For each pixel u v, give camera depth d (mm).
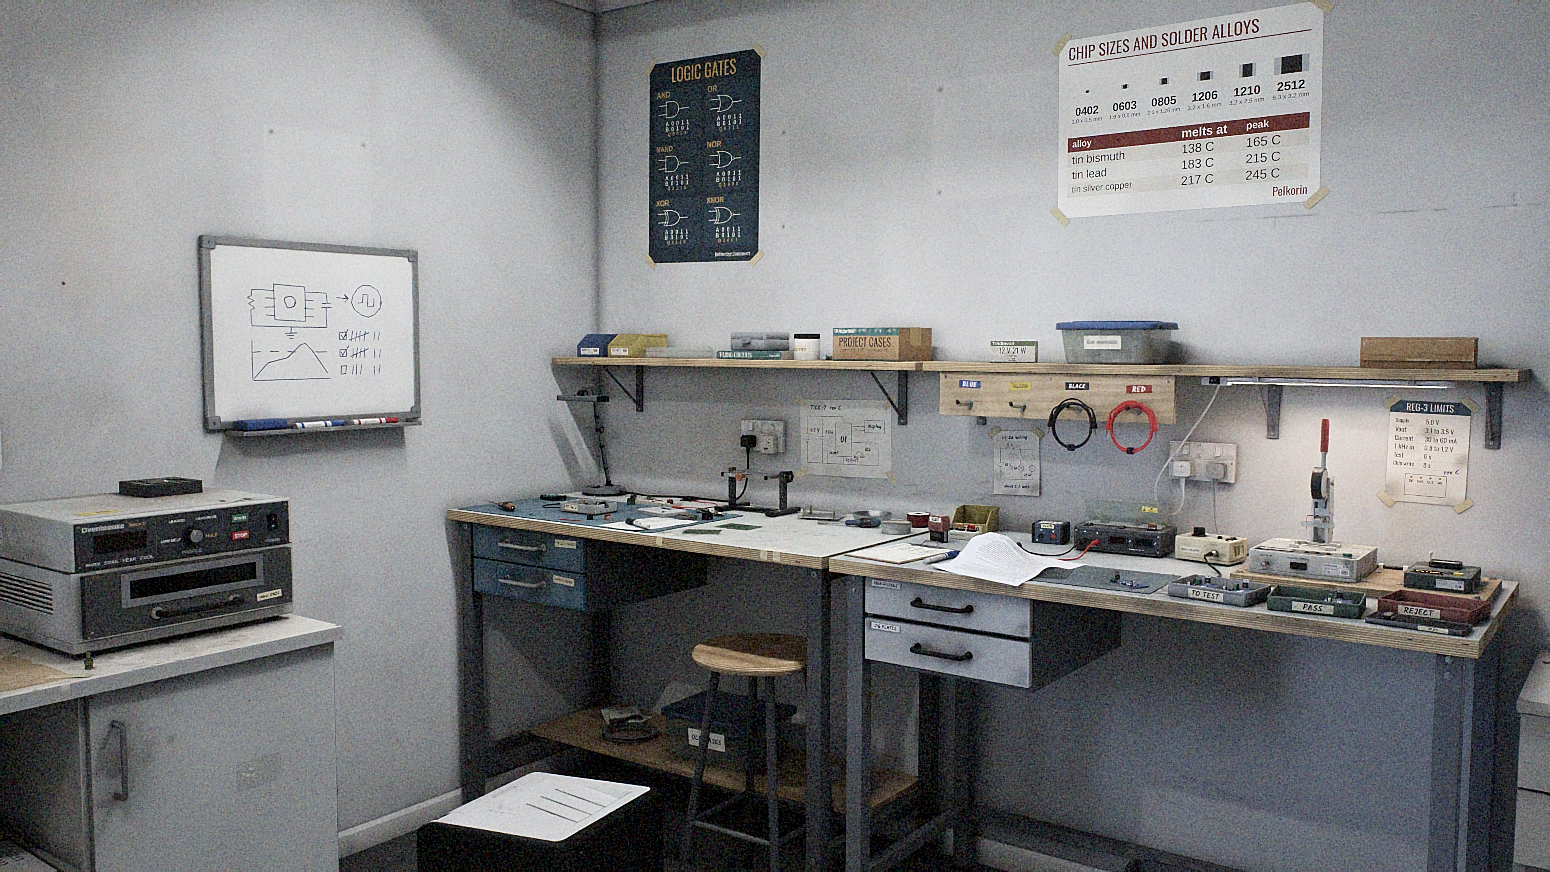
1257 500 2742
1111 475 2938
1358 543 2624
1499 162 2432
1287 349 2686
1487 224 2450
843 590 3412
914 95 3193
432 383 3398
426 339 3375
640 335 3737
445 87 3388
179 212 2807
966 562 2588
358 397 3195
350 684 3229
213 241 2857
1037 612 2467
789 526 3133
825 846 2795
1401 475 2566
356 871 3137
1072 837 2970
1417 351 2373
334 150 3120
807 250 3418
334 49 3107
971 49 3090
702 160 3619
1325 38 2606
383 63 3225
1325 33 2605
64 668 2138
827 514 3295
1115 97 2879
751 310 3545
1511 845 2487
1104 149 2902
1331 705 2674
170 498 2485
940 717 3252
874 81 3261
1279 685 2737
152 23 2739
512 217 3602
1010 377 2845
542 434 3735
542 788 3043
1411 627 2024
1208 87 2753
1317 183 2631
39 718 2189
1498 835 2500
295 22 3018
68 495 2640
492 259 3549
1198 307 2794
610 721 3635
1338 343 2625
